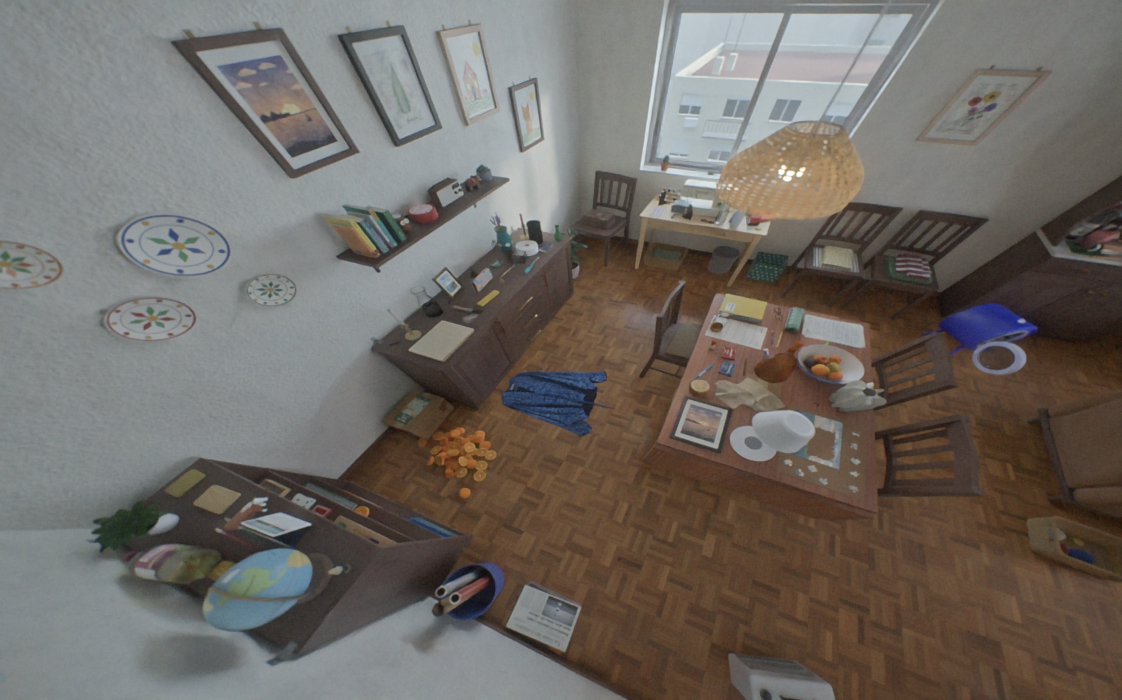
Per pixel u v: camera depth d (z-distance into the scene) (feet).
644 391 8.119
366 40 4.015
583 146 9.821
